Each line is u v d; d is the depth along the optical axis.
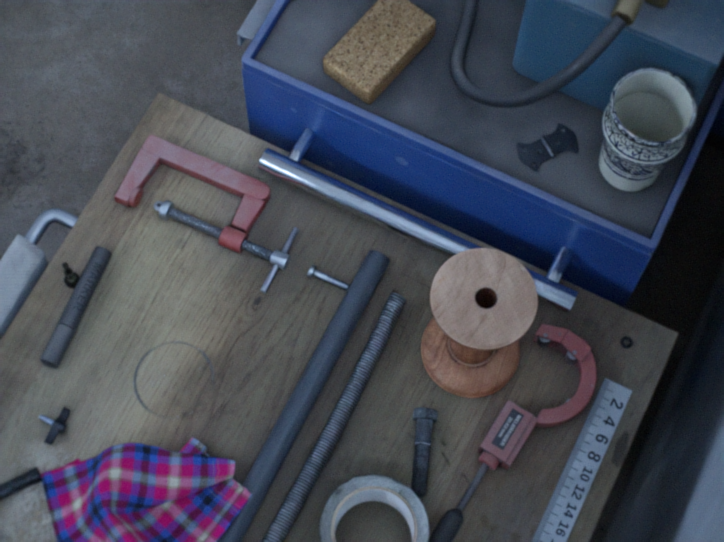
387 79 1.377
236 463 1.344
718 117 2.352
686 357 2.198
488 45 1.415
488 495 1.334
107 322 1.399
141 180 1.443
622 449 1.354
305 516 1.324
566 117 1.383
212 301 1.409
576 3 1.252
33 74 2.498
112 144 2.445
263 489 1.313
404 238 1.439
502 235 1.451
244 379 1.377
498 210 1.405
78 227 1.440
